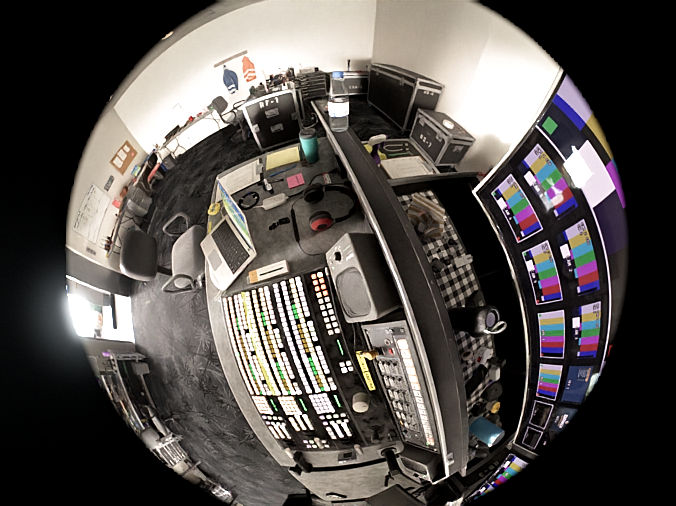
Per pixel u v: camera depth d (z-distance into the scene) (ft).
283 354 1.376
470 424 0.721
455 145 4.269
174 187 5.830
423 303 0.899
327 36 3.859
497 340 1.844
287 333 1.451
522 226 0.818
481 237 2.111
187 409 1.921
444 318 0.855
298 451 0.869
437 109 5.029
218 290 1.691
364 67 6.991
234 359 1.355
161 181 6.376
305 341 1.437
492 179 0.995
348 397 1.206
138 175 3.722
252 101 3.306
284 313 1.538
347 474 0.678
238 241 1.885
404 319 0.955
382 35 3.550
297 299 1.562
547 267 0.594
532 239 0.733
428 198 1.821
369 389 1.212
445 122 3.875
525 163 0.588
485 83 2.002
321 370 1.316
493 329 0.720
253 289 1.633
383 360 1.111
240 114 5.293
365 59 6.241
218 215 2.086
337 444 0.941
